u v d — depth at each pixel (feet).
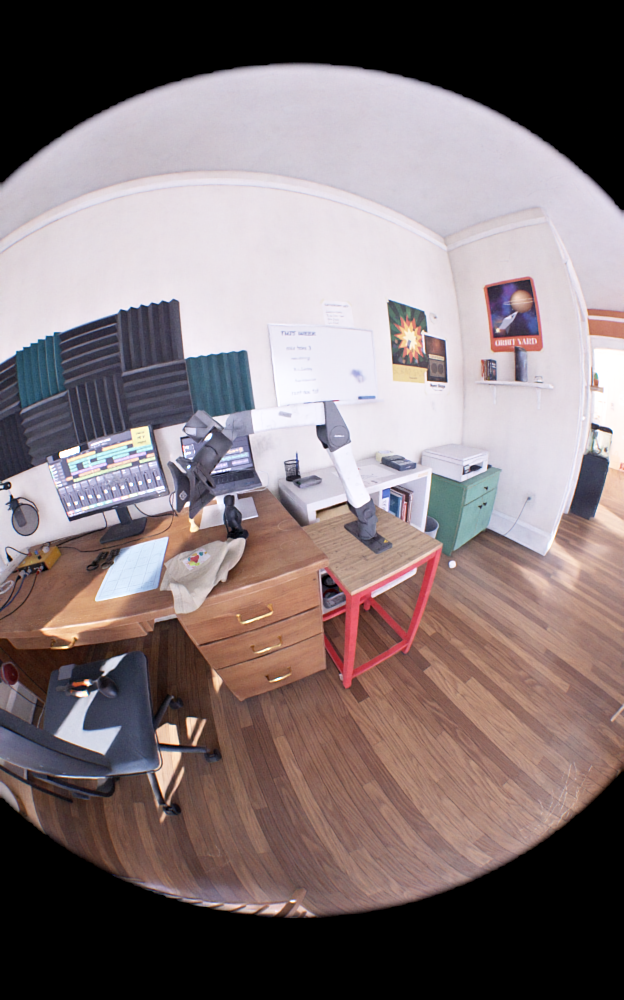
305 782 1.424
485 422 5.121
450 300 4.368
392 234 3.216
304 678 2.891
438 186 1.711
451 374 5.100
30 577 1.744
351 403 4.003
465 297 4.166
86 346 2.150
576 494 4.803
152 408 2.941
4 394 1.664
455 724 1.717
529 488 4.280
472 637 2.893
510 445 4.580
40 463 2.332
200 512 3.271
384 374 4.318
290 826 0.846
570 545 3.857
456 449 4.920
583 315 2.380
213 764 1.603
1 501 2.096
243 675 2.255
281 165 1.688
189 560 2.100
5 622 0.993
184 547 2.406
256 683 2.408
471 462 4.355
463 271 3.776
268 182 1.973
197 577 1.880
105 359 2.337
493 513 5.417
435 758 1.382
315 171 1.887
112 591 1.693
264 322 3.178
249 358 3.302
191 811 0.883
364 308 3.682
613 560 2.599
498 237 2.316
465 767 1.101
